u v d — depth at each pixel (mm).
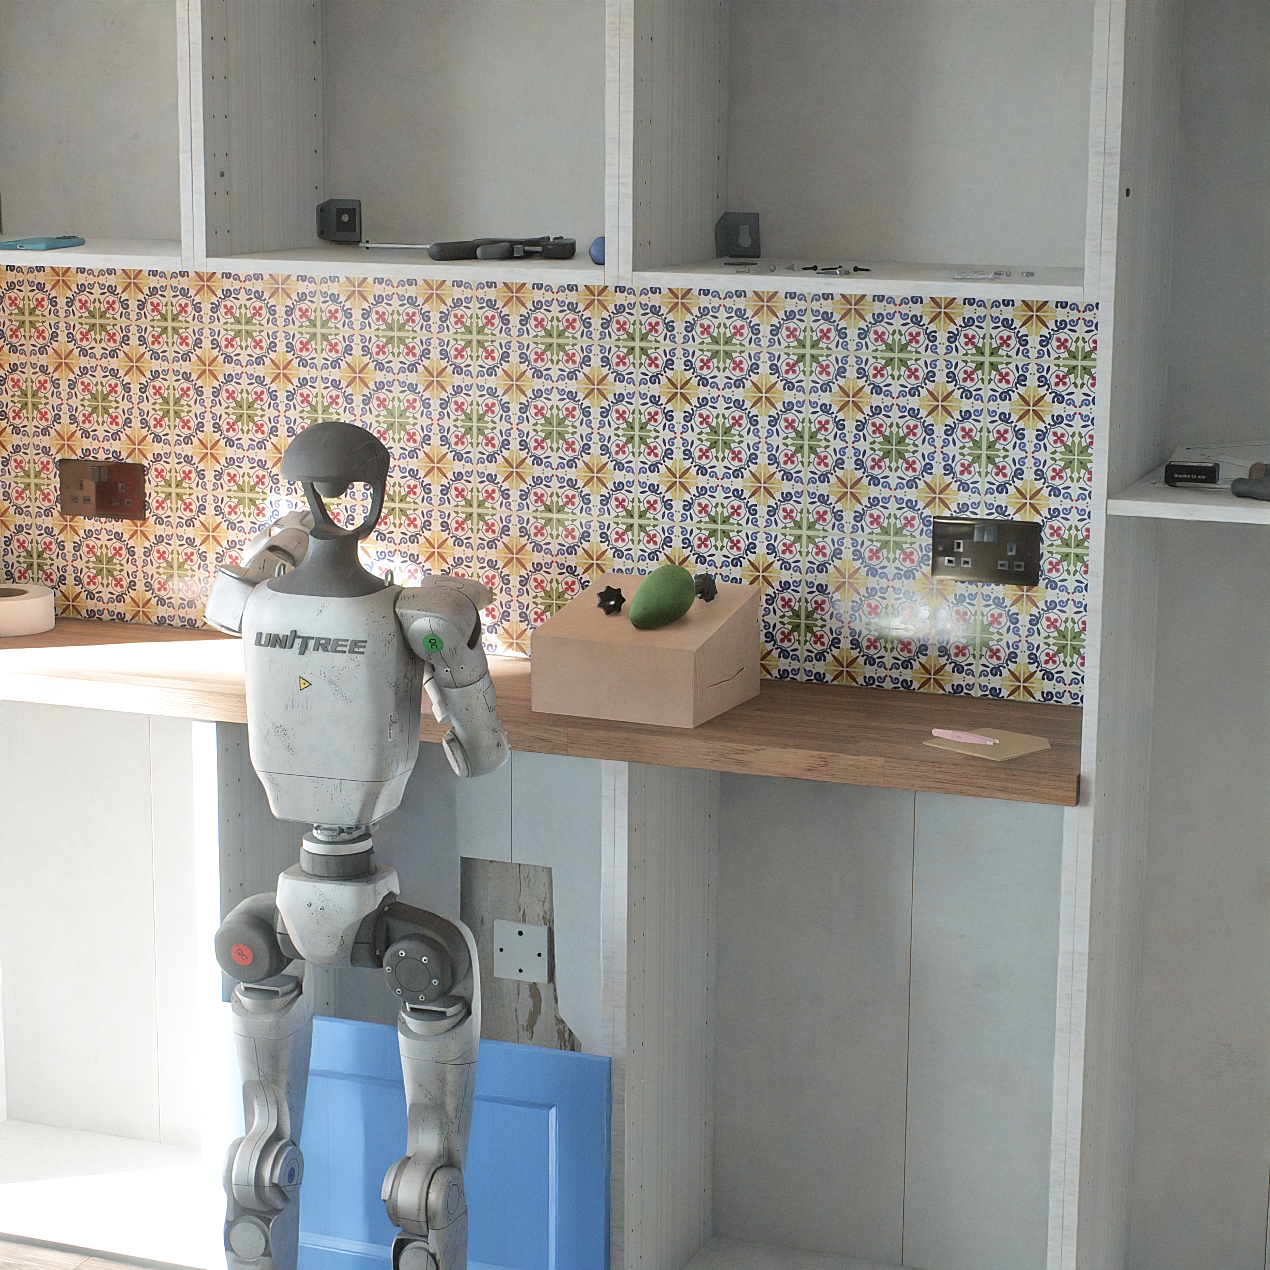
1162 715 3648
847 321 3731
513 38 3817
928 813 3791
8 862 4368
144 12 4019
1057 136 3567
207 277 4077
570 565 3943
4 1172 4233
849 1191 3933
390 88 3898
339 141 3941
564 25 3787
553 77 3806
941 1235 3893
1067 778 3332
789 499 3805
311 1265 3844
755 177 3725
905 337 3706
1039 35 3553
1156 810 3673
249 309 4061
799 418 3780
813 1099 3929
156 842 4259
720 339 3802
